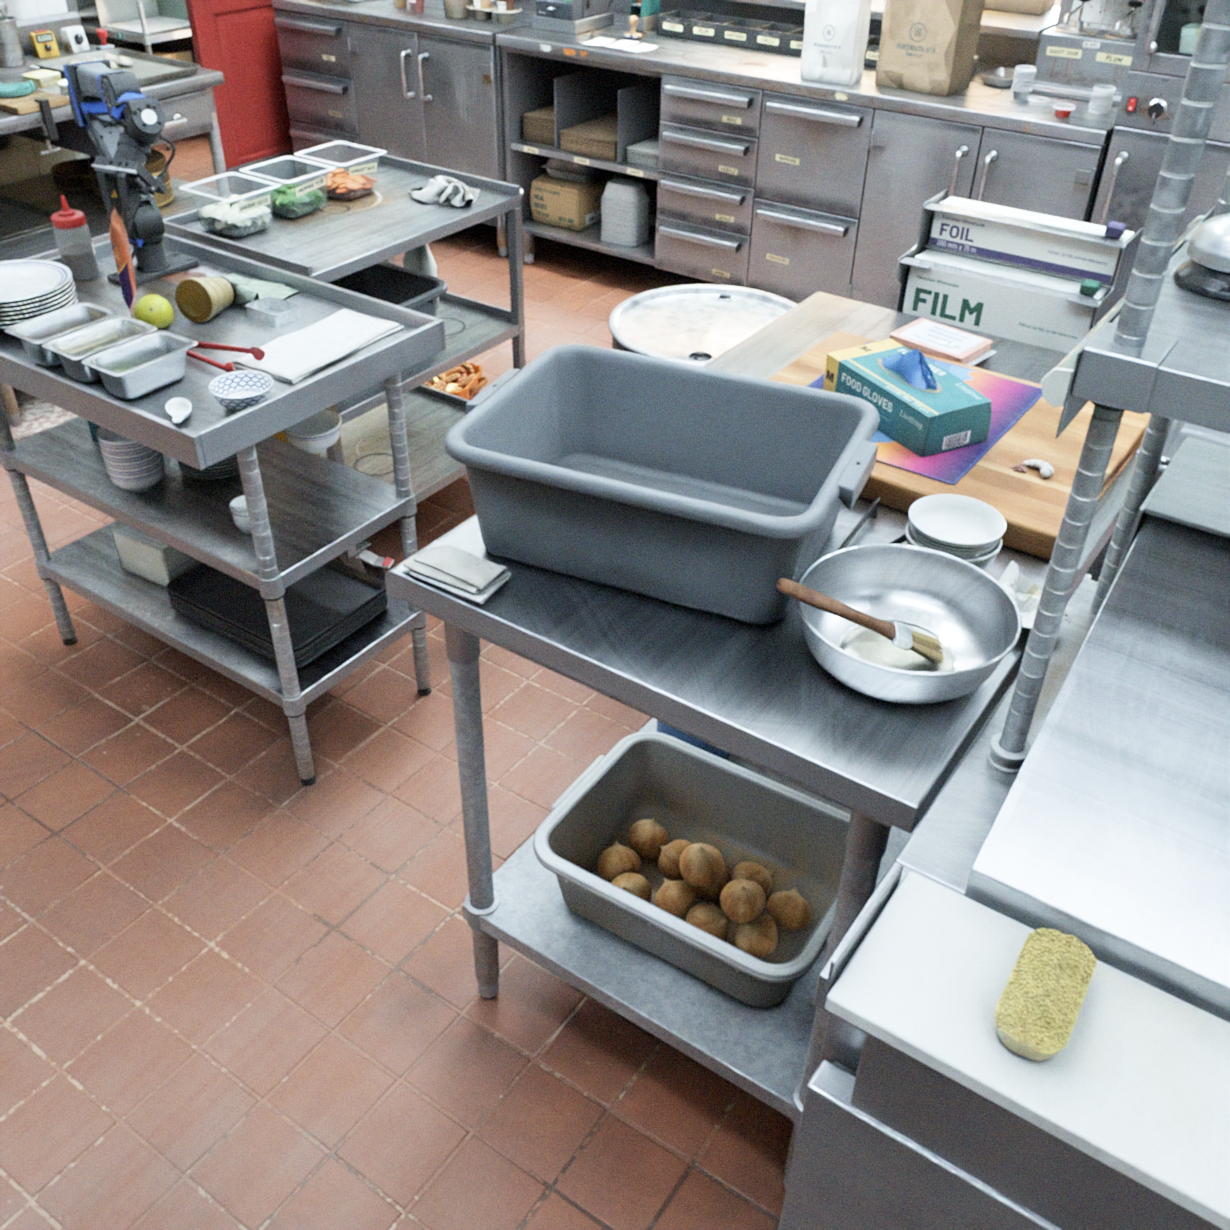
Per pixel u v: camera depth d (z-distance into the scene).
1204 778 1.075
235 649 2.486
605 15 4.601
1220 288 1.057
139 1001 2.070
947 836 1.166
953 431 1.697
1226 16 0.820
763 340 2.140
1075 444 1.744
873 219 3.986
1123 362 0.952
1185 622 1.168
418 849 2.362
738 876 1.925
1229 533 1.195
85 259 2.496
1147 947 1.002
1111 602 1.197
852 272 4.137
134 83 2.268
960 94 3.797
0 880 2.283
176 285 2.504
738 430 1.646
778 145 4.055
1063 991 0.960
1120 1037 0.964
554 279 4.903
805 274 4.231
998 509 1.591
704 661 1.384
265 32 5.266
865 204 3.978
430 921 2.218
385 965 2.136
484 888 1.904
